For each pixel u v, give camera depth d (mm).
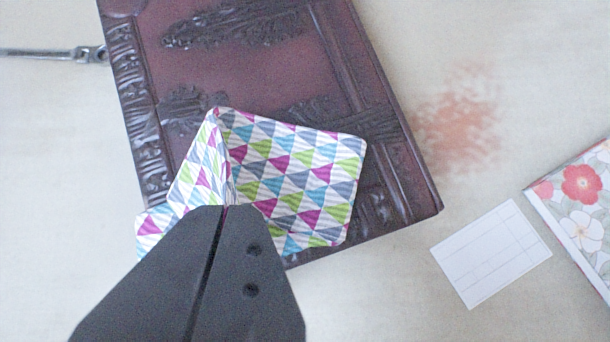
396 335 275
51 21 350
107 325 104
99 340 100
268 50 267
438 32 340
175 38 270
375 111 253
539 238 290
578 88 323
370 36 340
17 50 336
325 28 270
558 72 327
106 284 288
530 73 327
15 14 353
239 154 237
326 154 230
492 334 274
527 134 313
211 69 265
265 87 260
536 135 313
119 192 307
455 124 316
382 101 255
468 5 346
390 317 278
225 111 232
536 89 323
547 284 282
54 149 317
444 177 305
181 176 225
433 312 279
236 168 234
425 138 314
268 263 124
